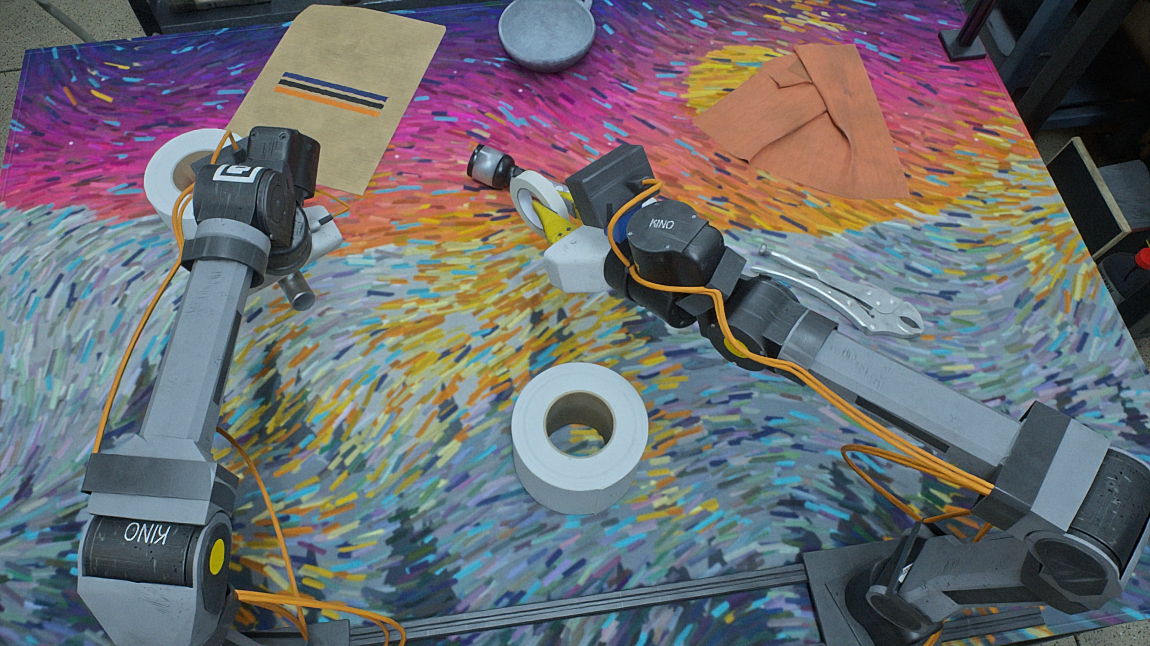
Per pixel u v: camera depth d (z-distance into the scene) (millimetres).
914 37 1393
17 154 1269
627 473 942
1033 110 1737
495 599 979
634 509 1029
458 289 1167
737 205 1234
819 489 1041
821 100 1318
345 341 1129
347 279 1173
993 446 590
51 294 1159
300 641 931
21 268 1178
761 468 1053
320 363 1114
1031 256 1199
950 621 951
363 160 1265
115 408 1083
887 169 1265
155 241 1199
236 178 657
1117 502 564
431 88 1333
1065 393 1102
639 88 1336
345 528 1015
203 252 630
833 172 1262
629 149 722
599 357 1121
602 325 1143
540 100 1323
